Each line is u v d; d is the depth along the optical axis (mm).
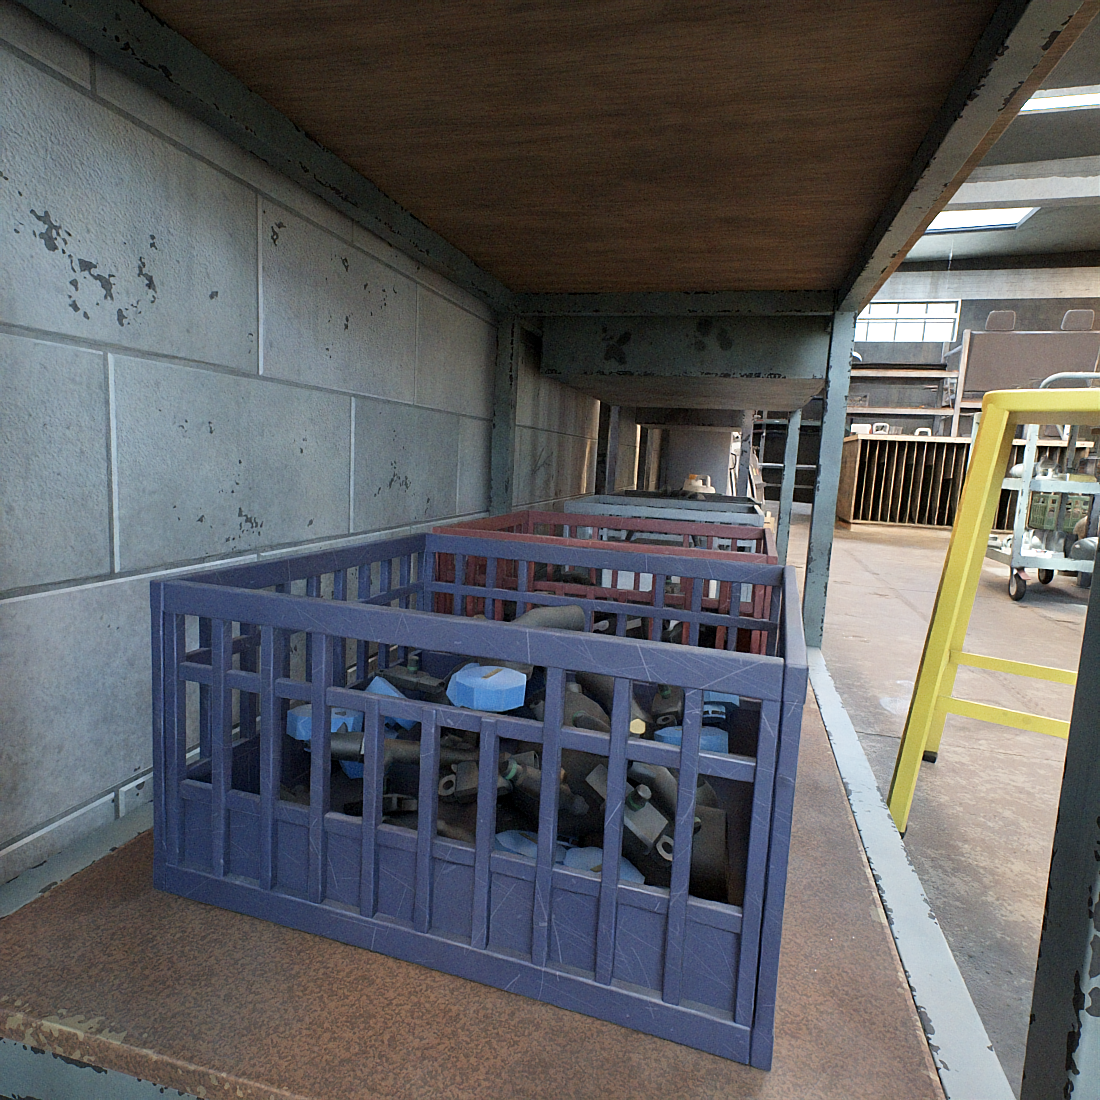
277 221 823
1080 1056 278
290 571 633
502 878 452
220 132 692
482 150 791
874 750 1380
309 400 909
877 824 704
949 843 1050
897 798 1055
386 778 634
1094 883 272
